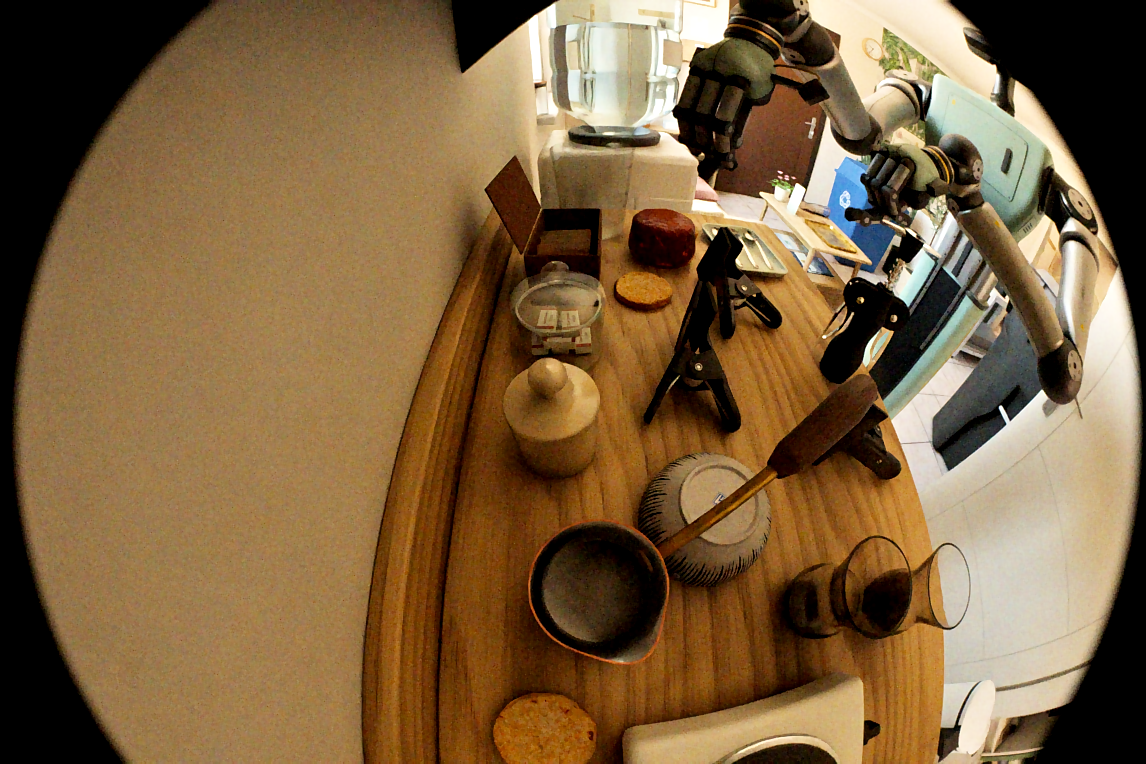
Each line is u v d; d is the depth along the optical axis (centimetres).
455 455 28.2
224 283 7.8
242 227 7.9
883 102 24.2
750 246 47.0
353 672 14.2
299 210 11.0
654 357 34.6
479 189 38.1
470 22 18.2
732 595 22.3
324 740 9.6
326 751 9.2
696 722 15.4
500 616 22.3
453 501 27.3
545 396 23.1
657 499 23.6
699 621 21.6
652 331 36.7
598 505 26.7
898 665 16.4
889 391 77.7
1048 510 30.0
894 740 12.2
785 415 30.5
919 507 23.9
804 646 19.4
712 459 24.1
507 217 30.8
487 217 42.2
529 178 74.6
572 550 24.5
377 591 17.6
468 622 22.0
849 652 18.3
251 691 6.8
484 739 17.2
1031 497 39.4
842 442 24.3
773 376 33.1
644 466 28.3
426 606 20.4
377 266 19.1
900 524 23.4
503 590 23.3
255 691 7.0
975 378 90.2
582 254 33.3
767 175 248.2
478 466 28.8
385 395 21.5
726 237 32.8
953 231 39.0
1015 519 45.8
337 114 10.7
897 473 24.5
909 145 17.4
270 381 11.2
